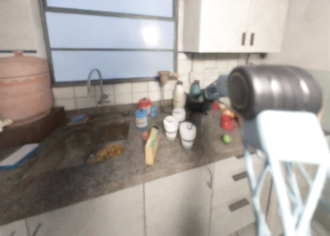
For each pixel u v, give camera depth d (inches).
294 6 39.16
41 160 22.50
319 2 33.62
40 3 30.60
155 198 21.78
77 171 19.14
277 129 6.53
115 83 35.48
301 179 29.76
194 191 24.25
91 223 19.02
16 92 22.55
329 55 32.05
